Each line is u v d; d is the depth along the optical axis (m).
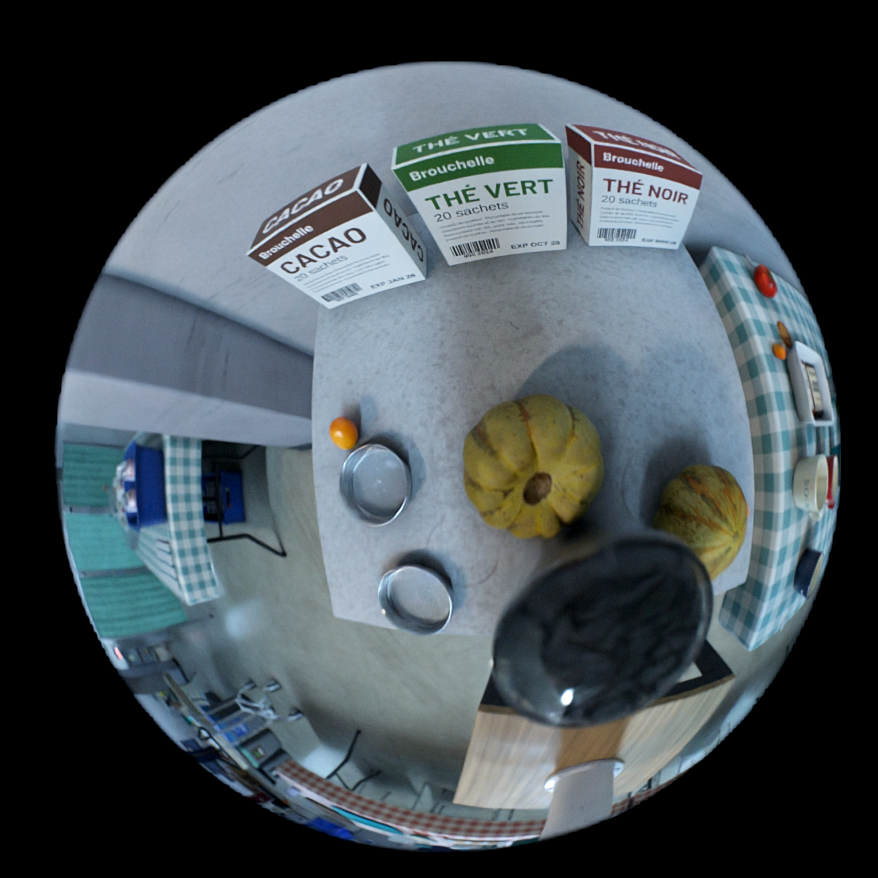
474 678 1.064
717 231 0.230
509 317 0.257
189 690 2.697
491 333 0.261
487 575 0.252
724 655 0.663
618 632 0.080
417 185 0.156
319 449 0.311
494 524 0.184
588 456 0.159
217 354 0.507
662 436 0.212
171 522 0.651
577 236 0.236
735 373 0.181
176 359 0.389
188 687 2.667
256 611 1.486
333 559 0.300
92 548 0.642
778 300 0.180
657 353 0.214
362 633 1.231
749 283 0.217
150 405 0.393
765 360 0.223
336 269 0.244
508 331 0.257
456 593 0.260
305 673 1.357
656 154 0.071
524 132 0.105
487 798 0.220
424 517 0.272
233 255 0.333
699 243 0.302
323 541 0.305
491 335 0.261
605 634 0.082
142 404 0.369
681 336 0.204
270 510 1.427
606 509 0.226
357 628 1.240
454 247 0.245
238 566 1.538
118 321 0.198
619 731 0.188
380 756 1.190
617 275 0.224
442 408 0.271
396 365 0.287
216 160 0.093
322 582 1.304
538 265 0.249
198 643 1.946
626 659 0.078
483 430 0.177
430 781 1.074
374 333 0.298
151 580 1.278
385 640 1.194
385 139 0.194
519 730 0.228
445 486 0.267
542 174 0.139
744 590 0.278
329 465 0.305
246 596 1.518
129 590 0.971
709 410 0.195
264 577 1.447
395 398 0.286
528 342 0.251
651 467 0.215
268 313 0.570
